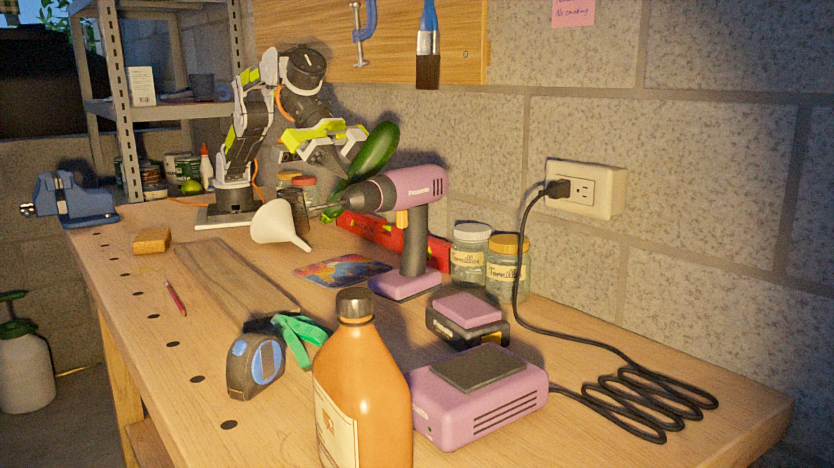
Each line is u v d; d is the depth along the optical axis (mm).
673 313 783
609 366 740
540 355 771
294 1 1471
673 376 714
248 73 1108
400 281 830
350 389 473
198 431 621
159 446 1618
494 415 593
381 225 1257
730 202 695
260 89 1246
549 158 913
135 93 1809
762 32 634
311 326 799
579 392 683
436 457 574
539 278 976
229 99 2091
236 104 1219
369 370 479
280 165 1810
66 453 1985
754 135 659
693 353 769
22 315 2381
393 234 1209
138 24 3052
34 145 2279
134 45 3219
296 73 918
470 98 1039
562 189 816
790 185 640
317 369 525
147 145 2517
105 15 1642
